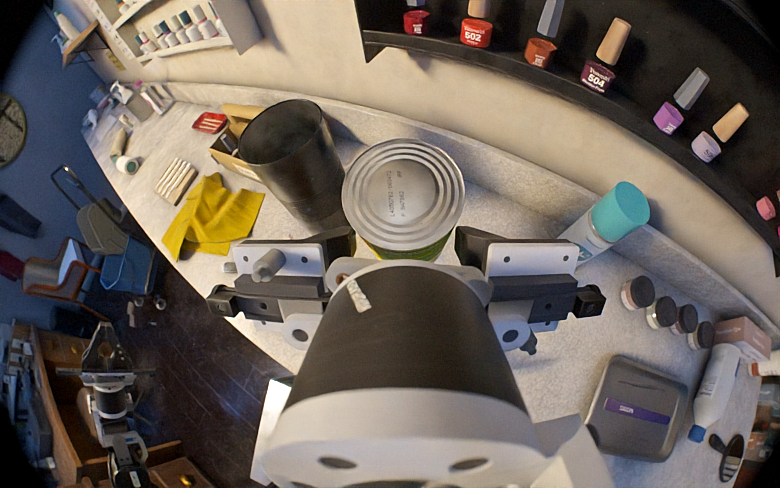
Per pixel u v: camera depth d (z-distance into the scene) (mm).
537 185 347
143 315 1322
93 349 195
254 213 443
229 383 1142
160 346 1233
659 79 140
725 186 123
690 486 157
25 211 702
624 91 177
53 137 793
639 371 276
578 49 173
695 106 129
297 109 275
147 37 375
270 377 1152
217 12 238
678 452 202
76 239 1259
